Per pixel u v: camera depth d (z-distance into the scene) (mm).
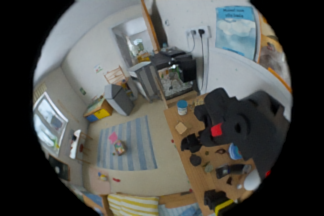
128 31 2721
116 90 1334
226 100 100
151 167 792
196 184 163
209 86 550
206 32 274
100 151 1046
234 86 295
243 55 135
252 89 173
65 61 700
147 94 1607
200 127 384
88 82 1543
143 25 2628
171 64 511
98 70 1487
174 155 879
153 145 1066
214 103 121
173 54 552
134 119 1555
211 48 264
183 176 608
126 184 557
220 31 181
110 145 1158
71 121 1038
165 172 708
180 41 652
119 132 1375
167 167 762
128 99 1671
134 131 1331
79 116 1450
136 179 646
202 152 281
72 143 698
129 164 851
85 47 917
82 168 555
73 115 1190
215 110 117
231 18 81
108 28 906
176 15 408
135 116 1618
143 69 1210
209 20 207
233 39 143
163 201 255
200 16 233
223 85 387
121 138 1258
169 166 768
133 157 945
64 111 840
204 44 382
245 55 126
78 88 1464
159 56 717
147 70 1250
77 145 712
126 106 1609
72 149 566
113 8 490
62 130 603
